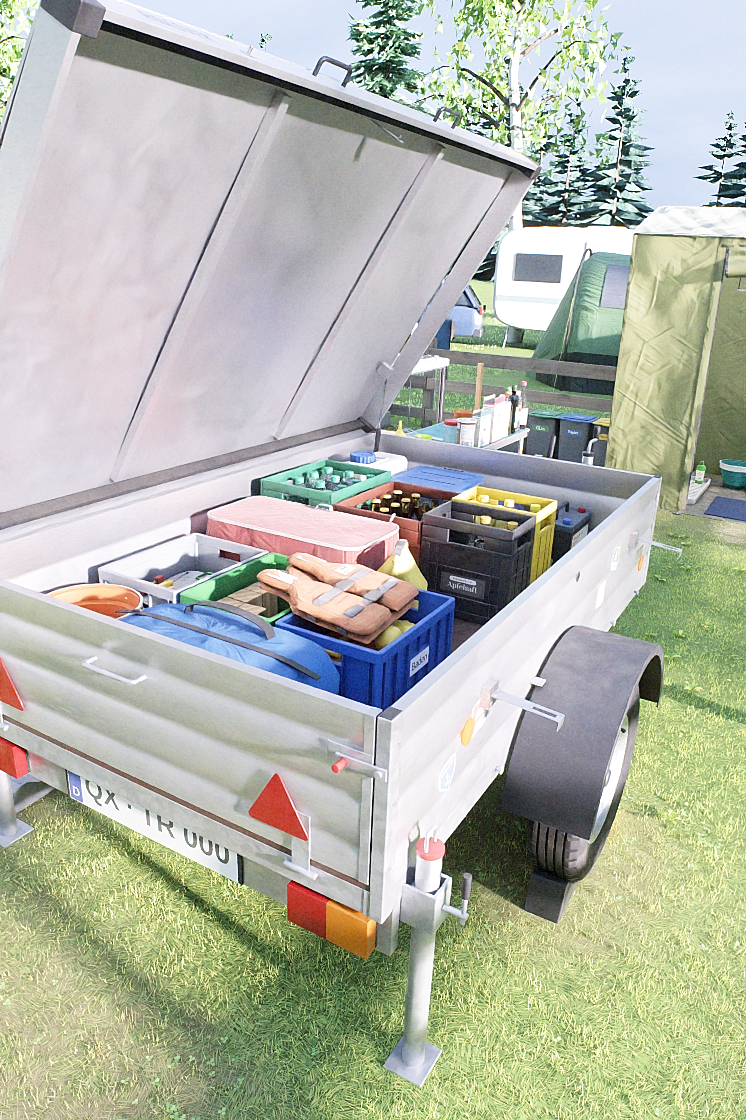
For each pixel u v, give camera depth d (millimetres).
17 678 1806
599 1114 1547
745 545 5078
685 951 1954
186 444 2576
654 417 5604
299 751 1406
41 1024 1684
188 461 2654
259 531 2427
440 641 2108
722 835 2383
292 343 2652
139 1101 1535
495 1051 1679
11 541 2010
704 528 5392
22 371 1796
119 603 2151
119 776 1711
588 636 2102
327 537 2357
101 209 1633
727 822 2443
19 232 1398
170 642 1517
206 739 1531
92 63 1361
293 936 1962
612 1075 1630
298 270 2363
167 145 1634
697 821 2444
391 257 2739
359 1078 1608
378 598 2013
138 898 2055
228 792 1542
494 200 3005
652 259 5298
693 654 3555
